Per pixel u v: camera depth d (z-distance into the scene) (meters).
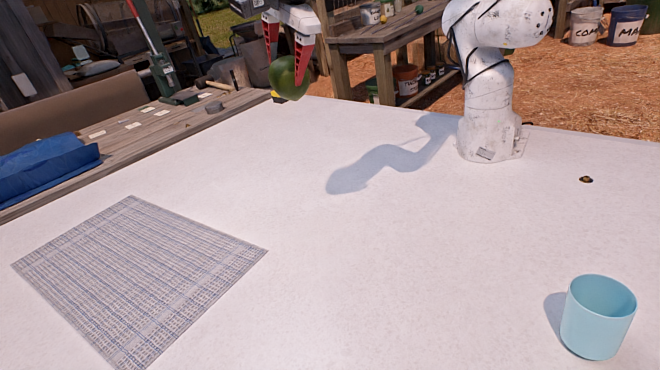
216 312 0.667
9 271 0.907
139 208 1.052
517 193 0.796
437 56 4.153
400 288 0.635
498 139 0.891
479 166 0.914
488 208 0.772
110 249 0.901
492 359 0.502
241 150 1.280
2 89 2.638
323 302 0.641
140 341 0.639
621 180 0.768
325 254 0.745
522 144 0.946
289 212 0.898
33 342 0.689
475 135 0.907
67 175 1.328
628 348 0.481
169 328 0.652
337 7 2.856
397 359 0.527
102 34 4.723
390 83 2.645
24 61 2.687
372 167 1.009
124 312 0.707
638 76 3.146
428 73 3.298
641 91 2.900
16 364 0.651
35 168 1.250
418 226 0.765
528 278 0.603
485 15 0.750
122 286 0.773
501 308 0.566
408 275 0.657
